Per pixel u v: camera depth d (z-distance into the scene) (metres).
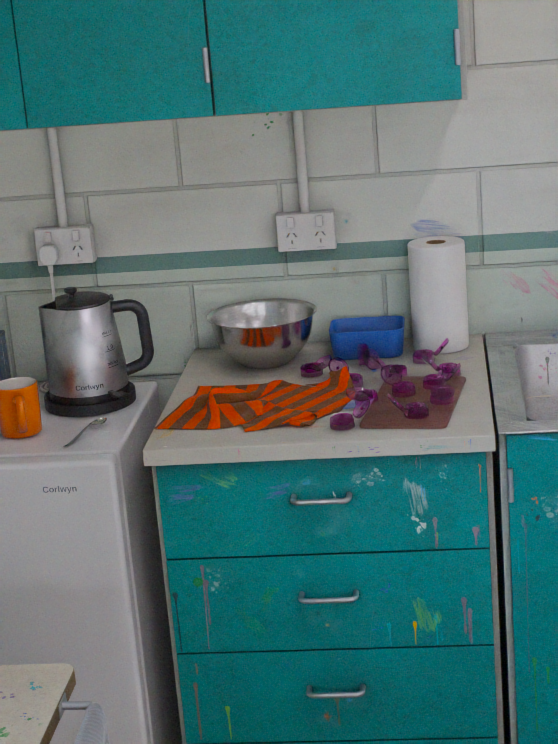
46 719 2.018
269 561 2.657
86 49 2.676
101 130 3.063
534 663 2.668
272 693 2.735
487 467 2.587
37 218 3.130
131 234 3.122
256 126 3.032
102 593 2.694
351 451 2.558
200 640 2.716
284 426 2.654
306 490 2.611
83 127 3.064
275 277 3.121
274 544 2.647
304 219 3.045
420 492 2.593
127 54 2.672
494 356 2.953
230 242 3.108
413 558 2.630
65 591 2.699
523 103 2.970
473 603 2.645
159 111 2.696
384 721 2.731
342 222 3.074
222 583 2.678
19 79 2.702
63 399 2.871
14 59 2.693
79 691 2.757
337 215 3.070
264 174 3.059
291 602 2.677
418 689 2.705
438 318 2.975
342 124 3.015
